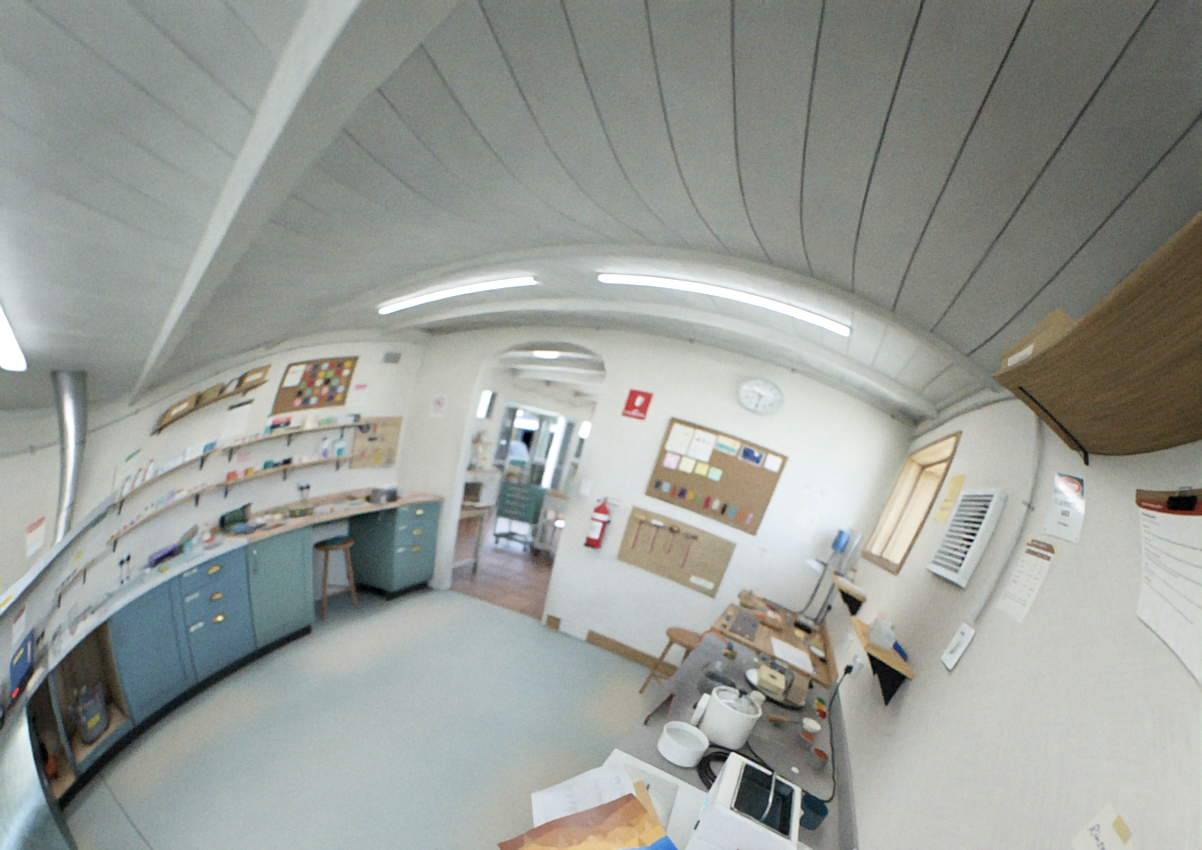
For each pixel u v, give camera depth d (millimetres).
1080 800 332
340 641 2680
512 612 3580
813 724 1415
